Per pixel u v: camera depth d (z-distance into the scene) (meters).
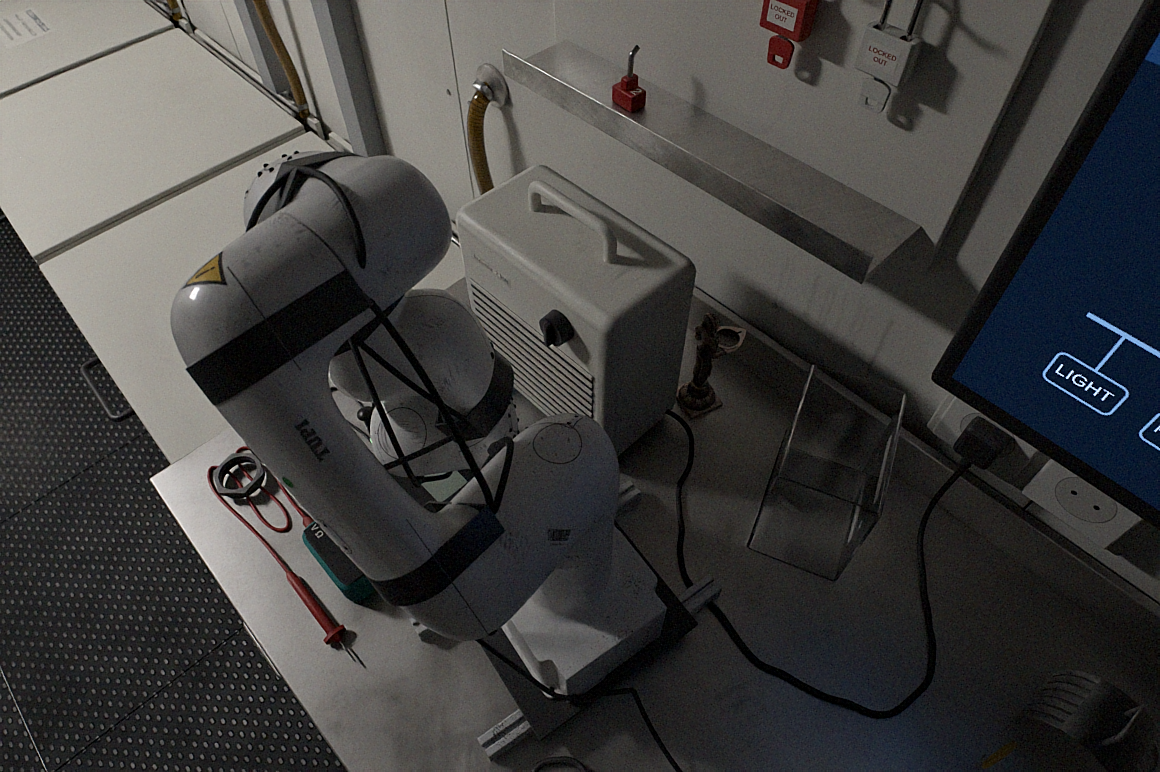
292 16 1.373
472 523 0.420
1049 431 0.526
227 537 0.765
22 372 1.895
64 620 1.483
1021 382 0.521
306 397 0.373
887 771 0.625
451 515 0.445
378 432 0.603
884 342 0.752
